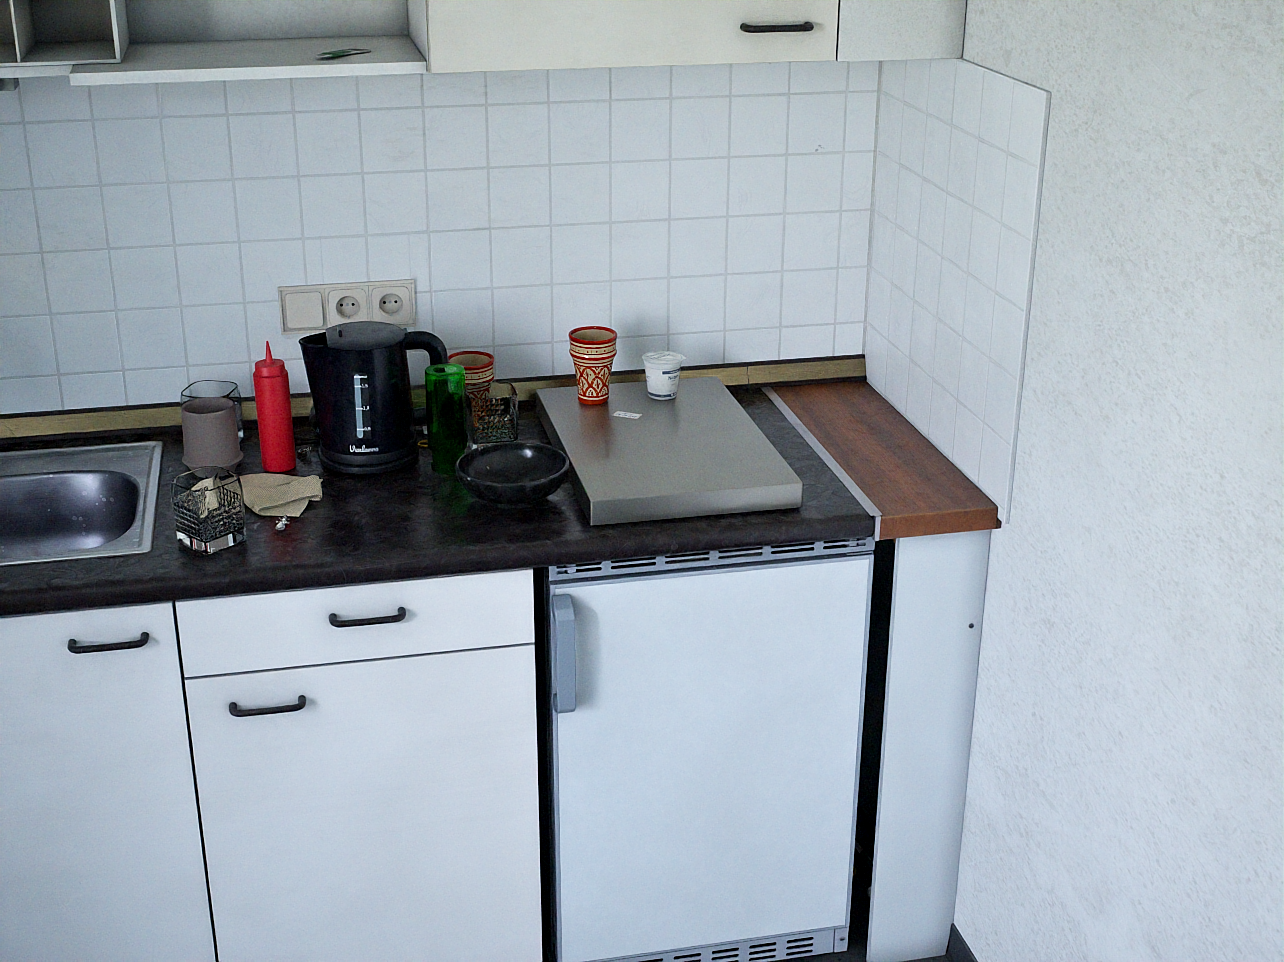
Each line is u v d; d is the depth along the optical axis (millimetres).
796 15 2395
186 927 2464
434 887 2532
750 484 2431
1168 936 2086
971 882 2716
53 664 2257
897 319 2814
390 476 2566
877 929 2777
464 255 2760
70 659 2259
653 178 2780
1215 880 1964
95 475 2592
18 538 2605
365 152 2660
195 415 2505
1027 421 2368
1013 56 2313
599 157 2746
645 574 2429
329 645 2336
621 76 2702
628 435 2612
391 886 2514
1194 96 1869
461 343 2818
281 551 2315
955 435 2609
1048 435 2305
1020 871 2519
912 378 2769
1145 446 2044
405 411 2571
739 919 2709
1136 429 2063
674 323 2888
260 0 2519
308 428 2756
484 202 2733
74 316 2659
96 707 2295
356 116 2635
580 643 2445
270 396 2529
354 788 2434
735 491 2419
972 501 2485
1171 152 1928
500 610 2373
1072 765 2316
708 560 2440
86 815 2356
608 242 2806
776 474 2466
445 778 2461
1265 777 1842
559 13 2321
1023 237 2314
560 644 2390
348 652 2347
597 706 2493
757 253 2871
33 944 2418
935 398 2677
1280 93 1709
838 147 2829
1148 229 1994
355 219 2698
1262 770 1847
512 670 2415
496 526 2395
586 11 2328
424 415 2618
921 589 2534
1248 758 1873
